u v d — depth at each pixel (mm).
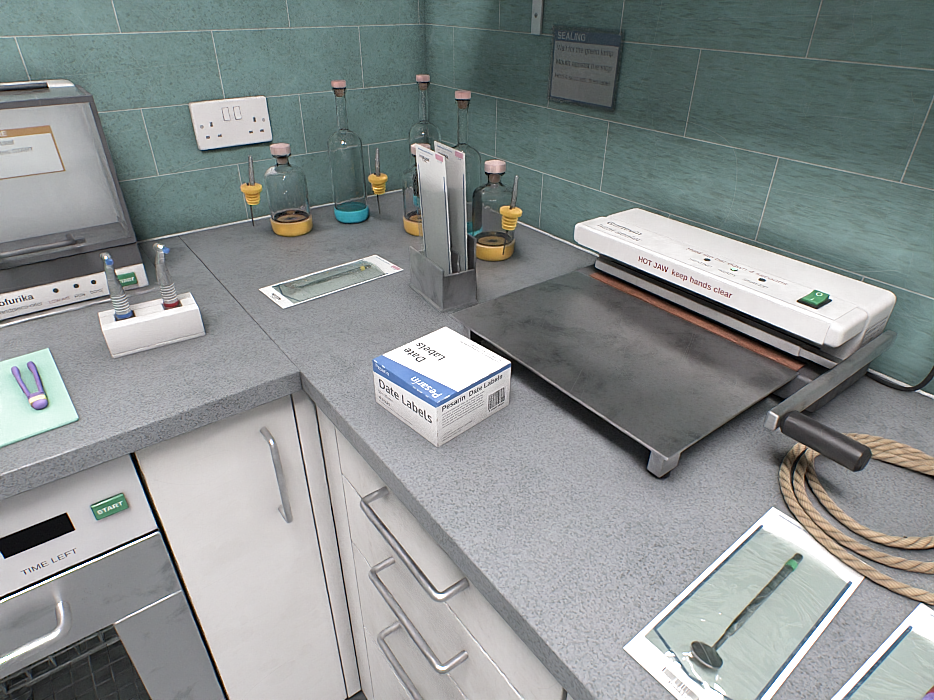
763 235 843
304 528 929
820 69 720
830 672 437
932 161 660
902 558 514
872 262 741
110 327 776
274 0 1113
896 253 717
